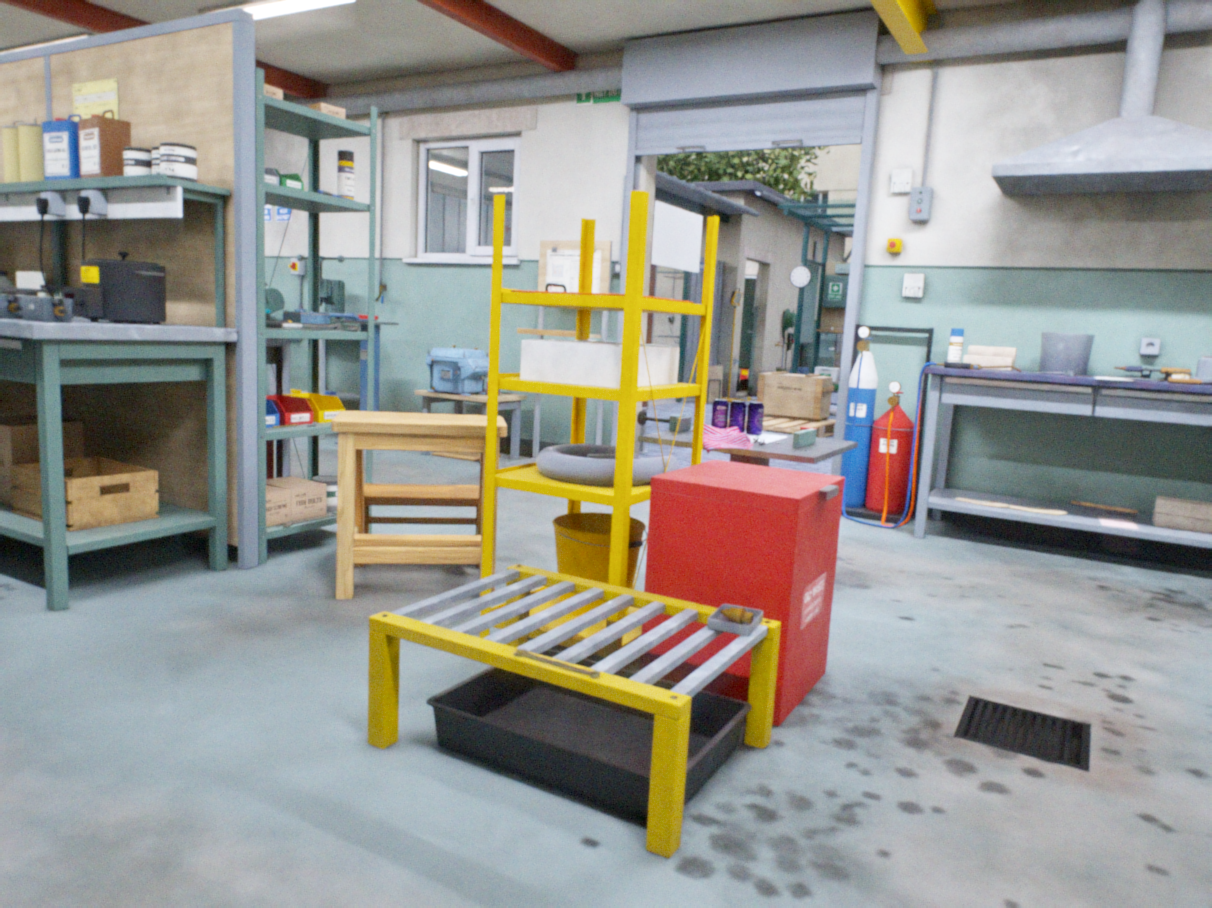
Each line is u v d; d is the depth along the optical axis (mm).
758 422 3088
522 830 1658
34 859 1493
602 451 2668
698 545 2215
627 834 1664
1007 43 4291
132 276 2842
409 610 1966
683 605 2110
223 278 3071
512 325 6145
